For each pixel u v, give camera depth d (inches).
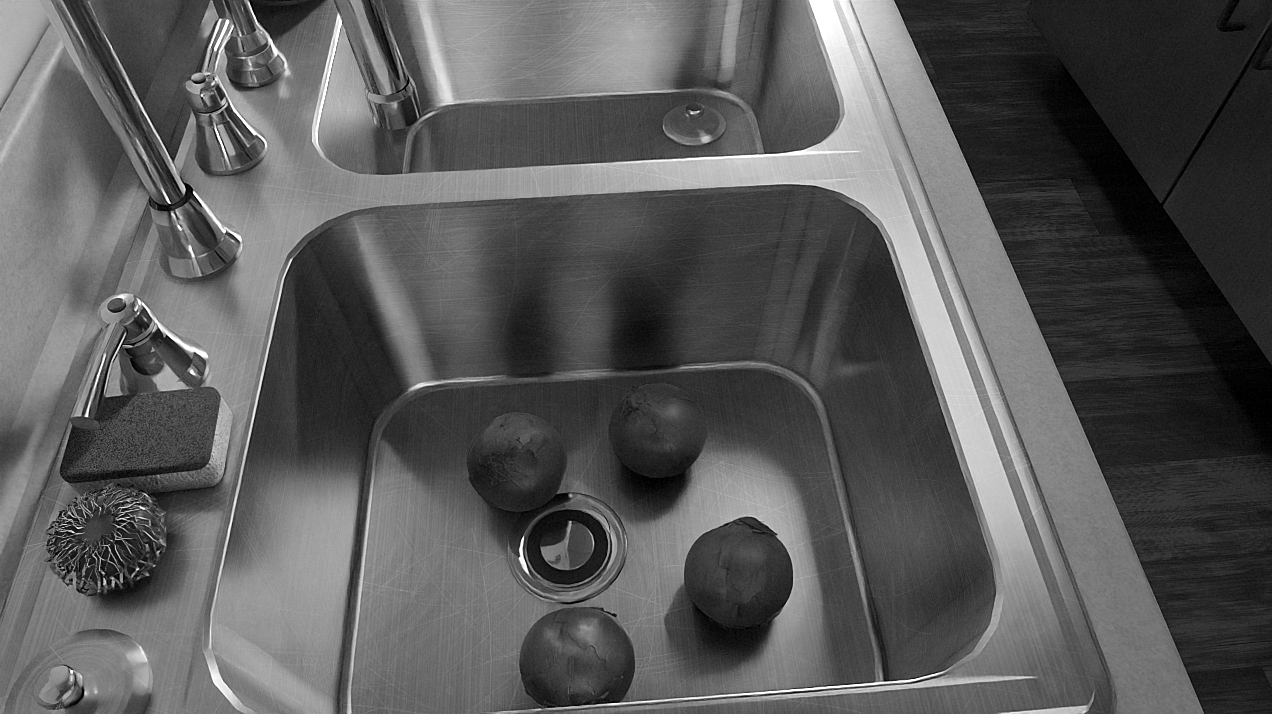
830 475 27.99
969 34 90.96
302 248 23.74
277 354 22.14
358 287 26.03
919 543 21.97
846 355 27.19
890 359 23.62
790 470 28.10
